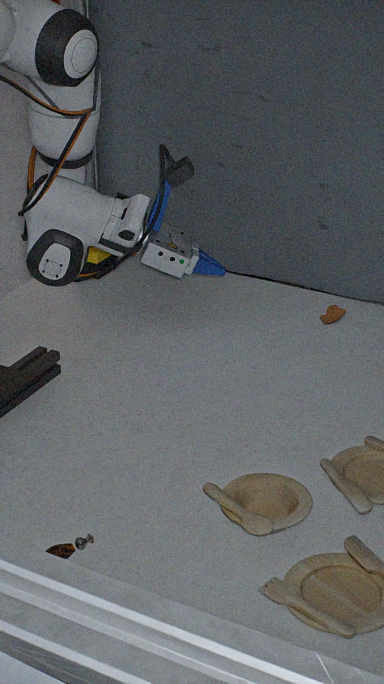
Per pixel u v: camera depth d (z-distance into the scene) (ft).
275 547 4.163
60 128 5.174
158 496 4.471
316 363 5.487
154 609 0.863
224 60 5.959
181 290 6.298
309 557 4.045
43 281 5.692
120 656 0.816
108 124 6.524
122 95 6.373
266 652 0.818
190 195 6.459
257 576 4.011
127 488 4.524
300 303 6.124
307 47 5.690
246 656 0.816
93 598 0.877
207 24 5.911
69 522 4.318
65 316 6.003
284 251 6.310
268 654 0.816
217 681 0.792
